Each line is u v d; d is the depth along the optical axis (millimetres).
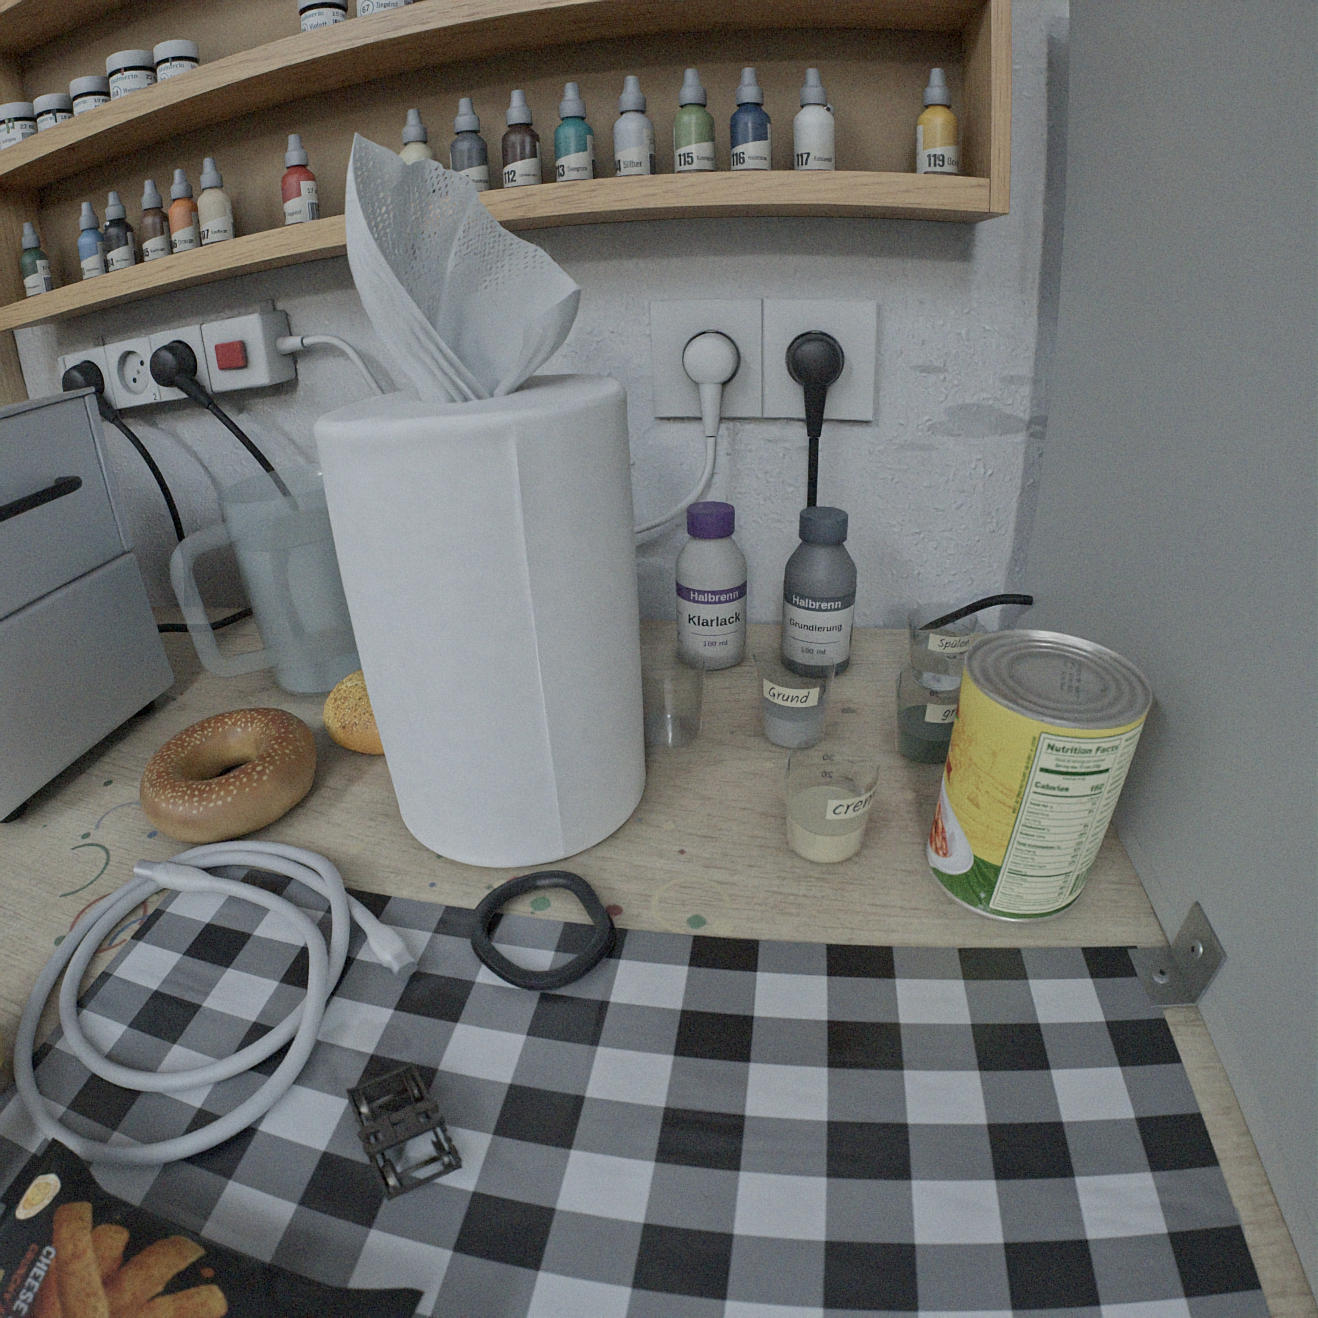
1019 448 487
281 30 413
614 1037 245
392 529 254
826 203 370
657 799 370
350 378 545
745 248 458
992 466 496
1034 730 241
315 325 528
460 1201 189
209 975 264
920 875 310
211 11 408
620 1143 207
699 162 385
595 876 322
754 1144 205
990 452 492
